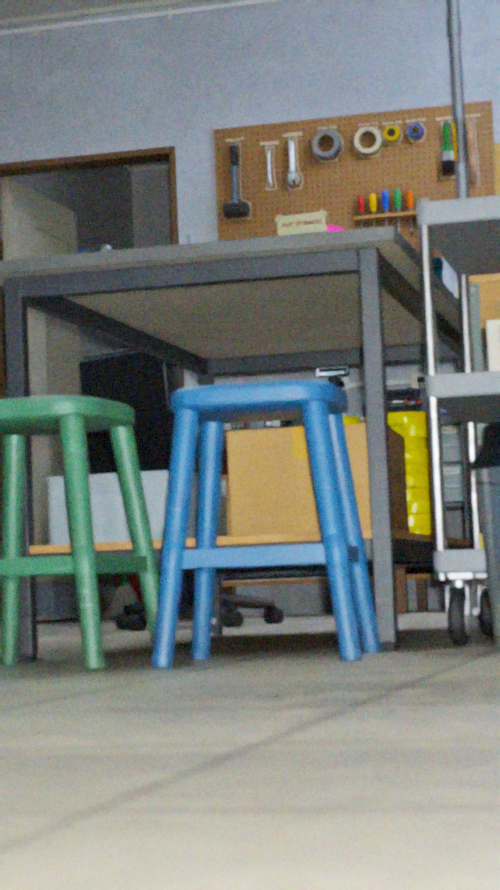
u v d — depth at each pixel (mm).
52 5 7823
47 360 8398
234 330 4197
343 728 1485
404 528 3553
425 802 966
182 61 7779
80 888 729
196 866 775
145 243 10638
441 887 696
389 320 4139
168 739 1446
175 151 7757
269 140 7638
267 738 1417
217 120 7722
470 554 3207
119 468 3138
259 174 7638
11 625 3225
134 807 997
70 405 2934
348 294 3743
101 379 5714
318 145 7565
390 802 972
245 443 3358
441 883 706
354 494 3076
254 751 1309
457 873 728
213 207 7699
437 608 7345
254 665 2763
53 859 812
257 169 7642
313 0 7654
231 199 7661
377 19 7579
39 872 776
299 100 7638
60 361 8556
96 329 3824
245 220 7639
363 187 7523
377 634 3080
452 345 4320
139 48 7832
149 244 10631
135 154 7796
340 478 3065
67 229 8752
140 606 5608
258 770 1171
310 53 7641
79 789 1101
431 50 7513
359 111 7571
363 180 7525
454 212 3257
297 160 7601
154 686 2267
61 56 7919
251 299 3757
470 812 917
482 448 2962
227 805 988
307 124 7602
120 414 3062
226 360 4694
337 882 718
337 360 4622
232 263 3285
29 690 2294
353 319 4100
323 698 1889
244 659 3012
